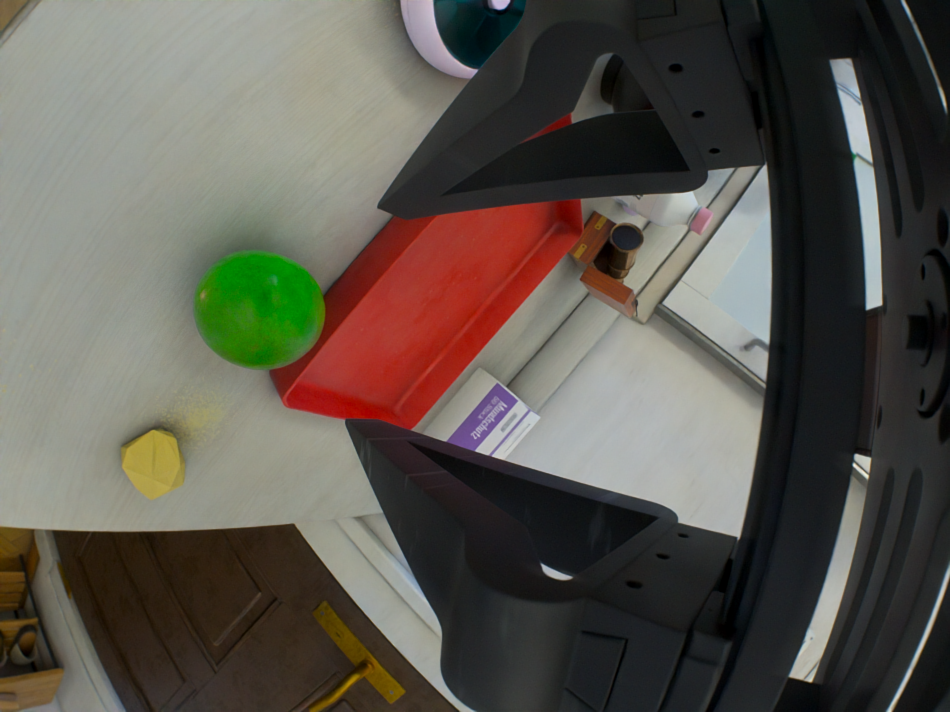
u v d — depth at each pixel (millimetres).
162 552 722
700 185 78
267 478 298
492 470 84
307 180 173
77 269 109
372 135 183
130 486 187
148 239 129
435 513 61
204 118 117
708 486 535
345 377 296
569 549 77
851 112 646
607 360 624
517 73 58
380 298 270
